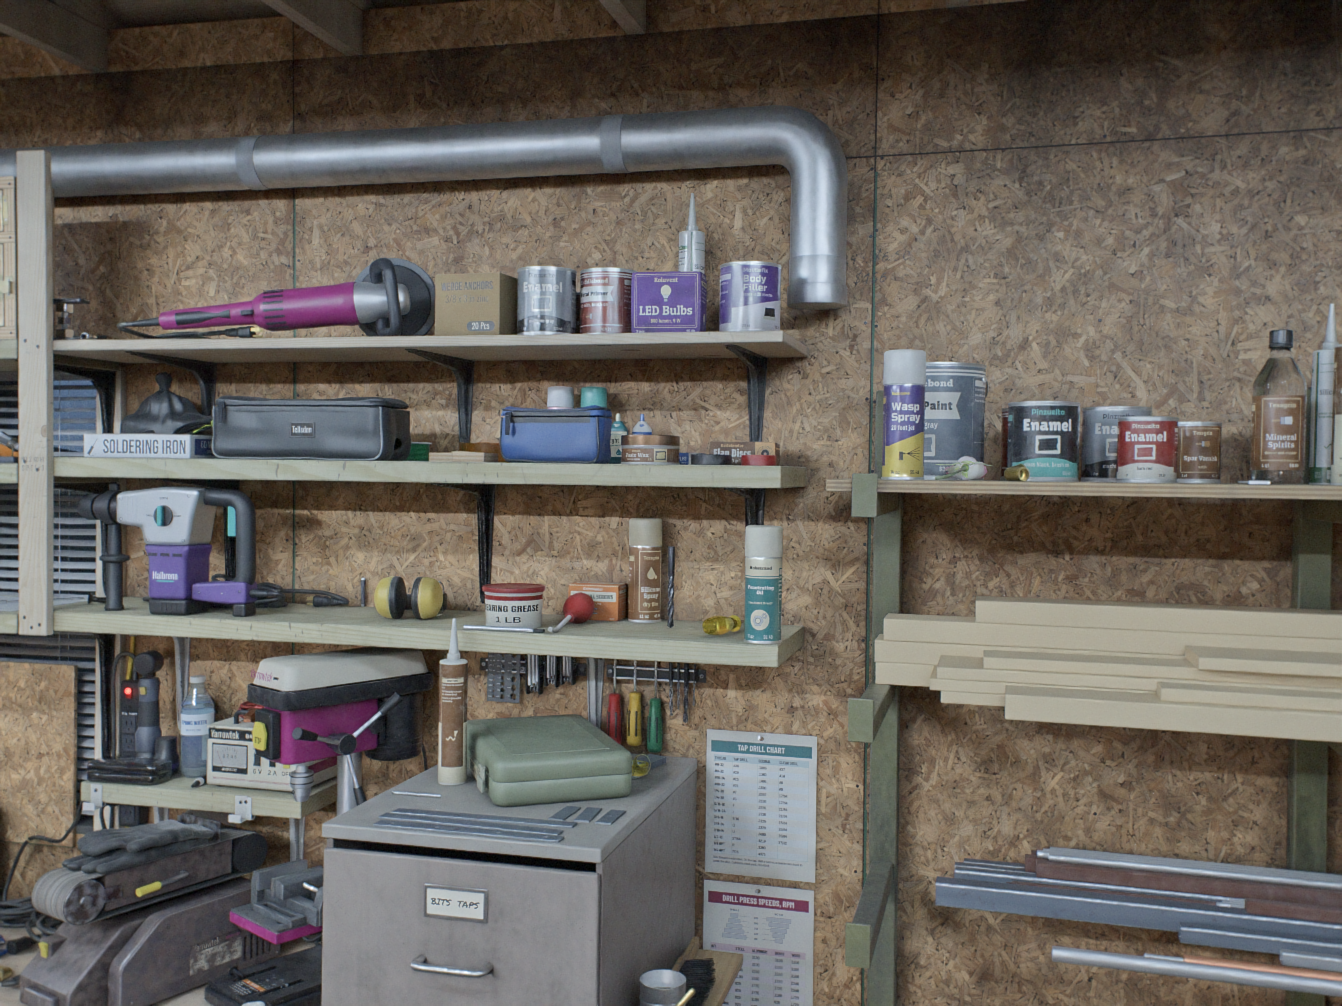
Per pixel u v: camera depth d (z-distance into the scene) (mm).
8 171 2638
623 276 2206
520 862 2422
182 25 2669
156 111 2690
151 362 2686
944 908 2300
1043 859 2122
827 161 2205
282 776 2438
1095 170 2205
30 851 2813
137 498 2407
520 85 2478
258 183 2522
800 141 2211
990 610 2102
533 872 1841
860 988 2343
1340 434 1900
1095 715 1825
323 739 2226
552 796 2047
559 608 2481
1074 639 2070
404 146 2407
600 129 2306
